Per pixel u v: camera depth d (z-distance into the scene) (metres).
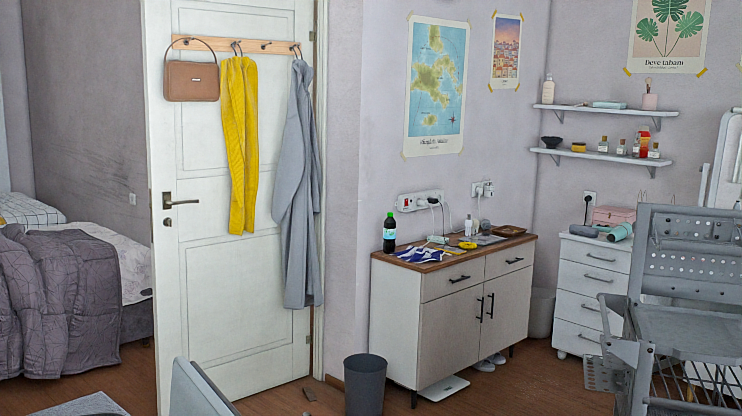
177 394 1.596
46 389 3.271
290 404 3.198
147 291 3.687
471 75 3.562
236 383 3.191
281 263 3.248
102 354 3.487
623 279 3.425
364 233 3.158
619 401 2.175
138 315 3.674
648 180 3.737
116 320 3.525
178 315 2.915
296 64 3.016
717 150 3.327
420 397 3.307
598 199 3.965
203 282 2.972
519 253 3.555
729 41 3.354
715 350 1.908
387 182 3.216
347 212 3.150
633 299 2.235
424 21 3.212
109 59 4.762
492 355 3.722
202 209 2.902
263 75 2.992
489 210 3.914
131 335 3.664
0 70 5.865
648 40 3.637
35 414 3.023
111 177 4.995
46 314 3.190
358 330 3.244
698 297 2.178
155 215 2.759
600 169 3.932
